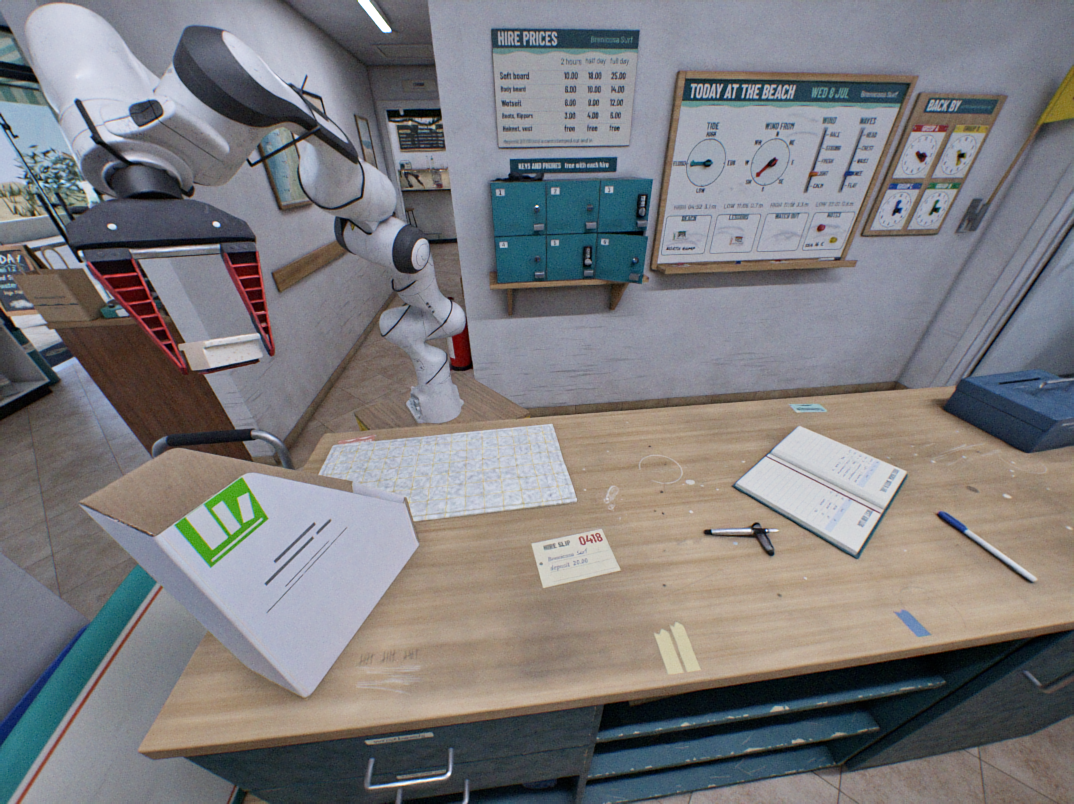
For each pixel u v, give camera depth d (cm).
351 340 345.3
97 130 33.9
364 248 81.1
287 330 242.2
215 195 185.9
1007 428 84.2
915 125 182.0
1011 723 89.3
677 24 154.2
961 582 57.2
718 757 83.4
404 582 59.3
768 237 205.7
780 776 105.7
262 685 47.6
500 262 176.4
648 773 99.2
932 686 71.7
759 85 167.1
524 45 152.1
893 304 239.9
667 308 225.0
